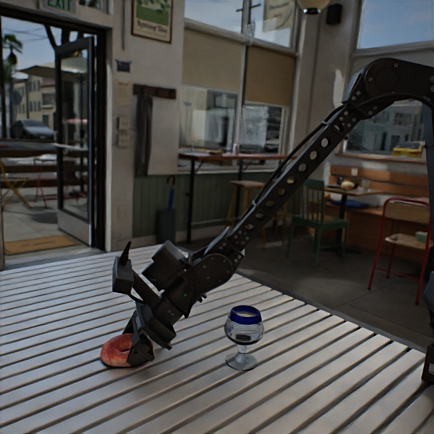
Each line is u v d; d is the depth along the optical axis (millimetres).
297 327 886
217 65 4570
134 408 601
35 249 4030
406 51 4681
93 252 4070
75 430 552
